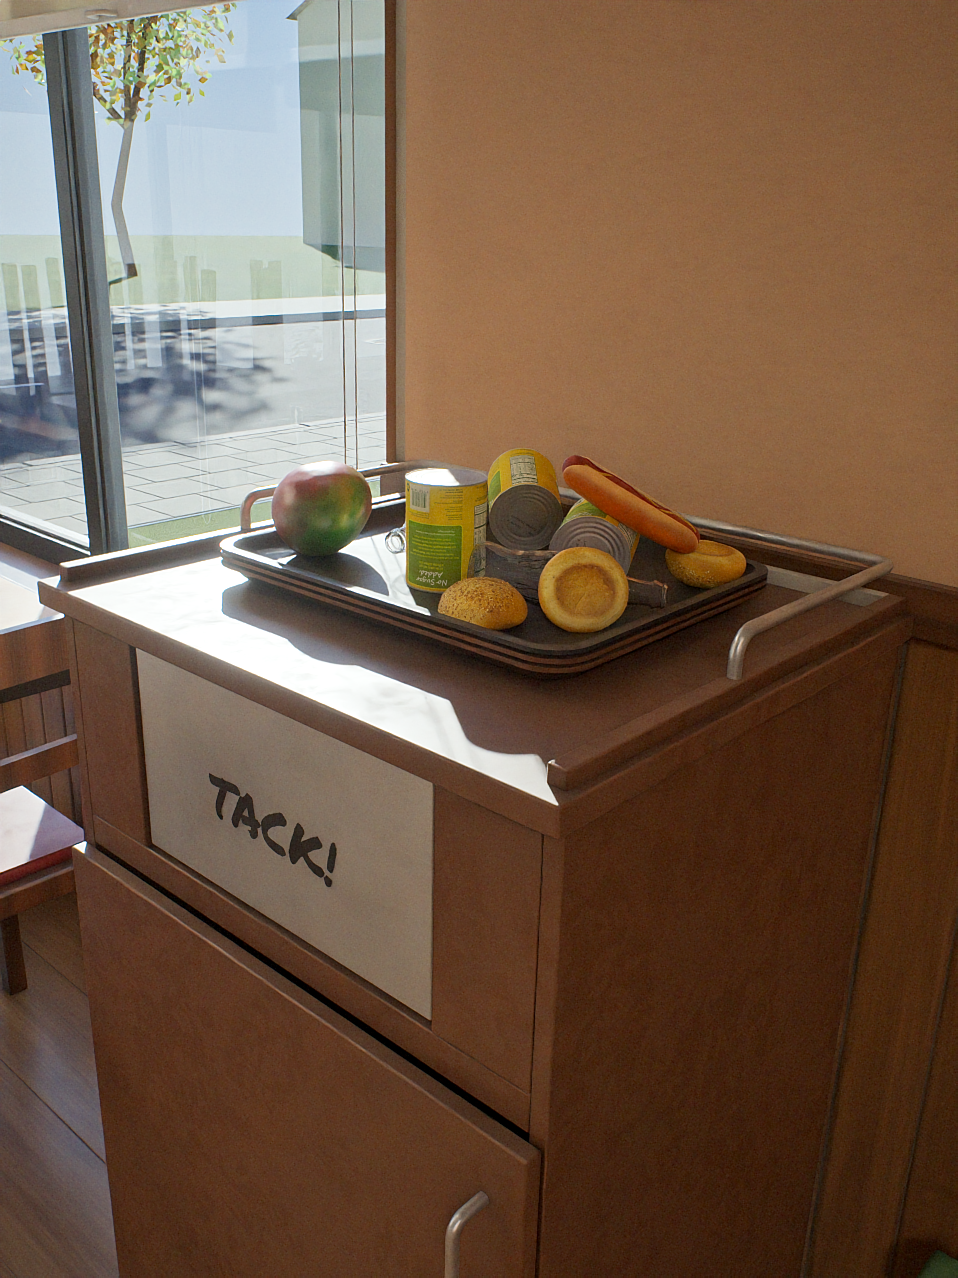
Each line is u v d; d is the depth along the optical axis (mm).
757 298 1165
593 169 1259
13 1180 1739
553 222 1311
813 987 1183
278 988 1020
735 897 985
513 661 908
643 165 1216
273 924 1045
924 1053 1237
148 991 1193
